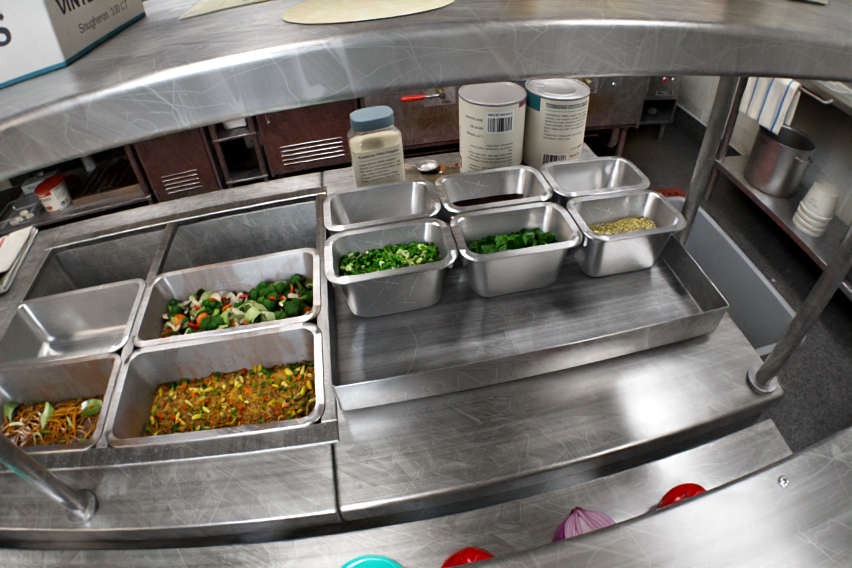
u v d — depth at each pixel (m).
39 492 0.485
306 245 1.026
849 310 1.758
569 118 0.855
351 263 0.655
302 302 0.777
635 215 0.724
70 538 0.469
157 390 0.687
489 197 0.783
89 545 0.495
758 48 0.203
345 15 0.196
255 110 0.188
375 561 0.427
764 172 1.960
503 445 0.539
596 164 0.782
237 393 0.667
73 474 0.509
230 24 0.218
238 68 0.174
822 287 0.433
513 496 0.555
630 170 0.764
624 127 2.421
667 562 0.167
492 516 0.476
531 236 0.689
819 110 1.859
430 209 0.690
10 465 0.369
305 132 2.324
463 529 0.467
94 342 0.802
